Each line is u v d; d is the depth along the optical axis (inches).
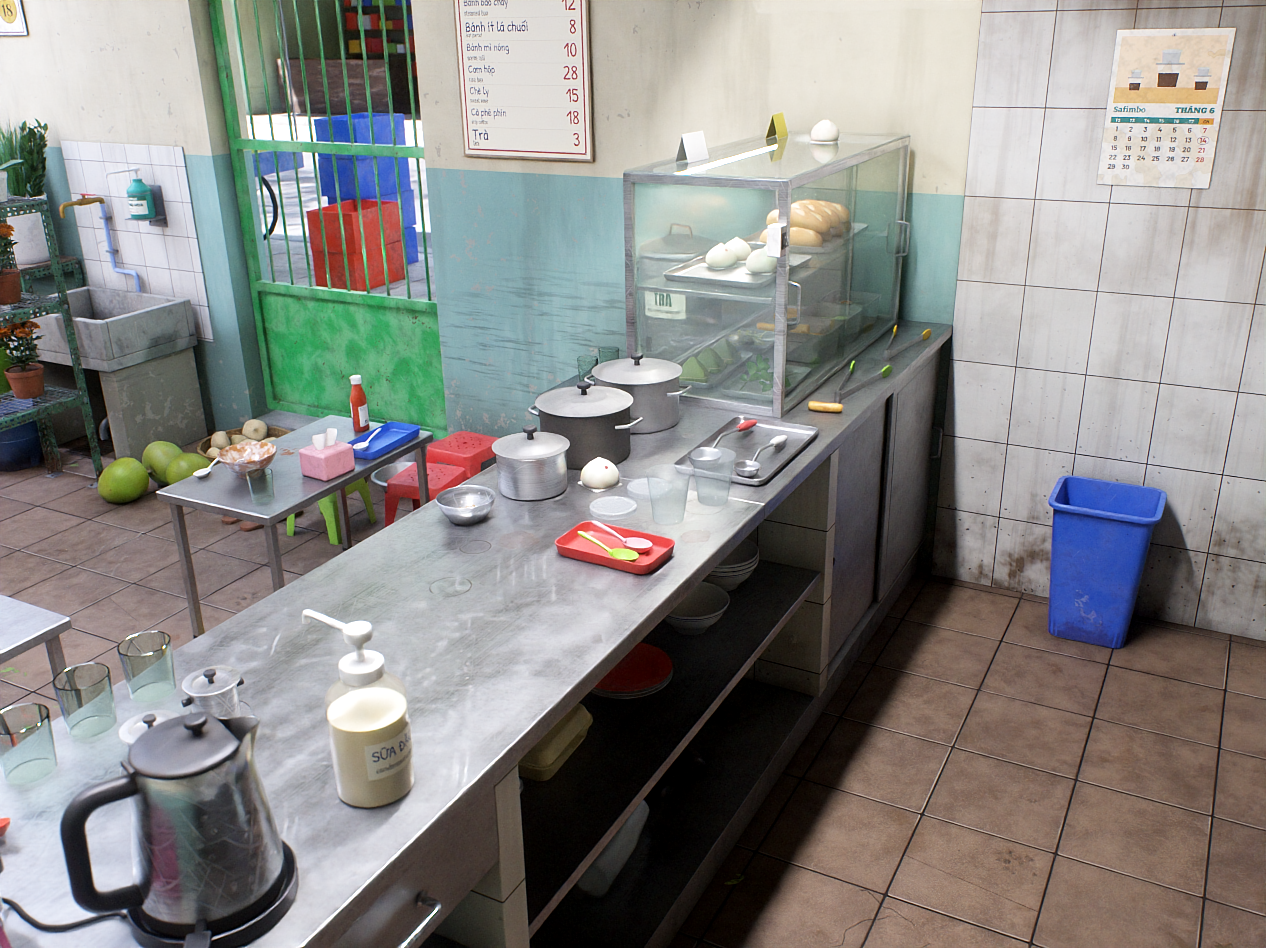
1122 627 132.63
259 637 72.56
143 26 185.90
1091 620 133.95
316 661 69.71
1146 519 125.88
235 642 72.04
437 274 174.80
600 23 148.53
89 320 186.24
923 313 141.35
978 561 148.56
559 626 73.06
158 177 195.49
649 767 83.17
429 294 182.14
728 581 105.94
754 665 119.03
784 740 109.91
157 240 200.85
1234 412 128.23
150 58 187.54
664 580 78.67
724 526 86.69
